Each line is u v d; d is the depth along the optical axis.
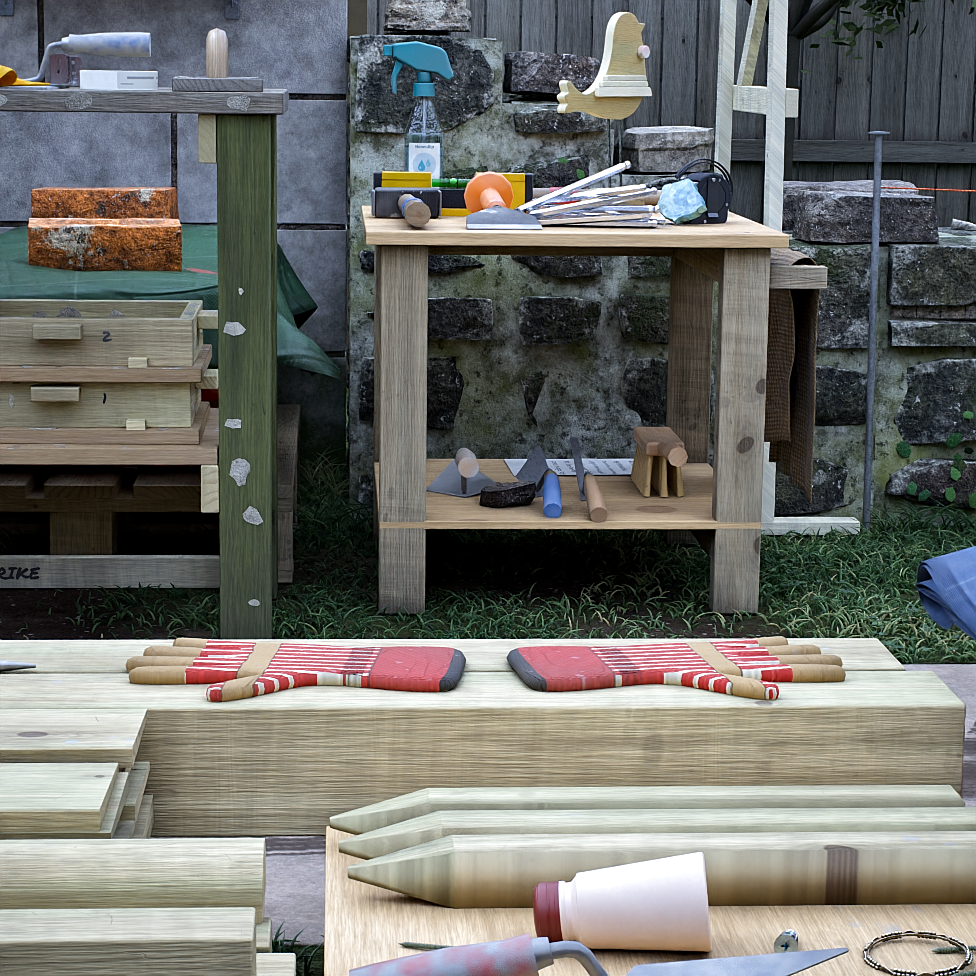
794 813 1.641
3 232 4.109
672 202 3.285
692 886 1.457
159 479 3.390
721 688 1.781
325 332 4.175
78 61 3.106
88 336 2.975
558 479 3.512
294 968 1.302
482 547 3.669
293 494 3.451
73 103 2.847
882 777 1.768
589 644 1.927
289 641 1.924
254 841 1.396
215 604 3.202
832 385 3.809
